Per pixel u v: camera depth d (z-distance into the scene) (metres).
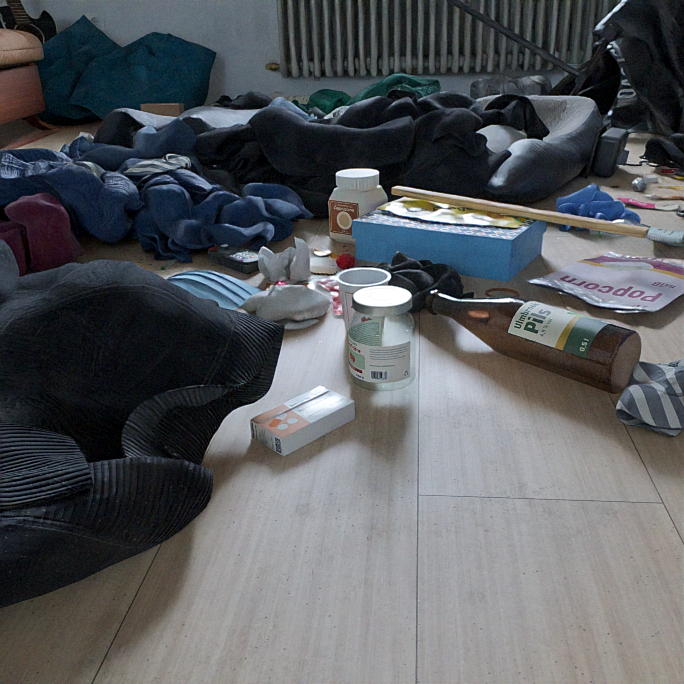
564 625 0.453
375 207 1.221
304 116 1.850
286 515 0.564
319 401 0.692
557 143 1.530
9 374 0.608
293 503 0.578
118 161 1.488
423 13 3.131
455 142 1.351
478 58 3.020
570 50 3.044
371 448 0.649
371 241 1.142
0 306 0.686
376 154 1.398
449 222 1.109
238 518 0.563
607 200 1.302
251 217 1.248
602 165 1.650
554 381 0.755
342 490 0.592
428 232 1.078
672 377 0.651
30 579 0.440
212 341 0.684
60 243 1.149
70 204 1.199
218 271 1.136
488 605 0.471
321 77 3.284
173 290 0.695
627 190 1.549
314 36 3.050
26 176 1.205
